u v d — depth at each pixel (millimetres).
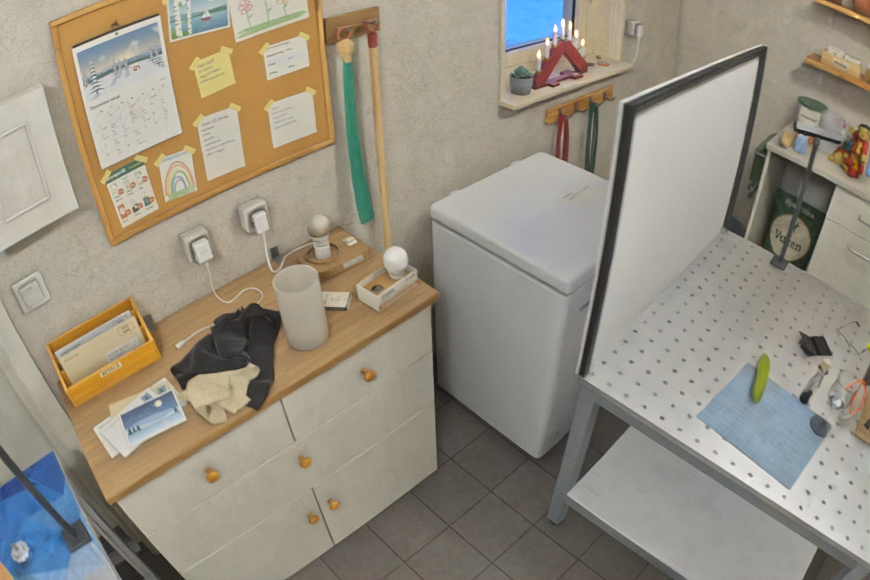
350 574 1712
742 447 1171
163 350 1298
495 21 1716
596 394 1374
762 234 2683
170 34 1045
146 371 1244
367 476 1656
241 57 1199
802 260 2469
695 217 1541
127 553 1347
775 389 1294
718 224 1783
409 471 1821
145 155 1146
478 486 1973
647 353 1420
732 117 1443
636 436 1825
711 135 1362
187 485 1150
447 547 1789
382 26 1441
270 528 1440
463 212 1746
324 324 1293
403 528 1849
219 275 1464
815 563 1562
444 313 2011
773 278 1639
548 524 1840
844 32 1905
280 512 1438
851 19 1839
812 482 1069
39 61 864
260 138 1347
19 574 830
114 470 1025
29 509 959
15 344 1073
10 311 1046
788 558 1393
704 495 1621
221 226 1400
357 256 1520
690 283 1629
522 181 1887
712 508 1581
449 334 2051
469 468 2033
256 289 1463
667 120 1111
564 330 1612
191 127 1198
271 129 1356
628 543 1557
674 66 2735
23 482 781
